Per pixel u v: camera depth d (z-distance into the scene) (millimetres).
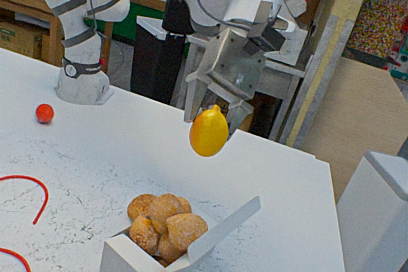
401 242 1647
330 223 917
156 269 543
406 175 1698
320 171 1175
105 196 781
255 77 563
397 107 1937
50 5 1017
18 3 2594
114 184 827
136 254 559
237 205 880
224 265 690
